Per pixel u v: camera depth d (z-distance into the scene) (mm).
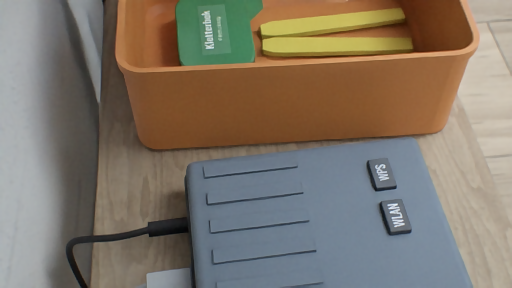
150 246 382
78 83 550
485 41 774
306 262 338
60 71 489
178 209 397
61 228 451
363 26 487
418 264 337
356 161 377
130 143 428
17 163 366
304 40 474
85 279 513
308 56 474
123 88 458
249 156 380
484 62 753
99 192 405
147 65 467
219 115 398
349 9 505
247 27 457
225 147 426
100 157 421
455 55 371
